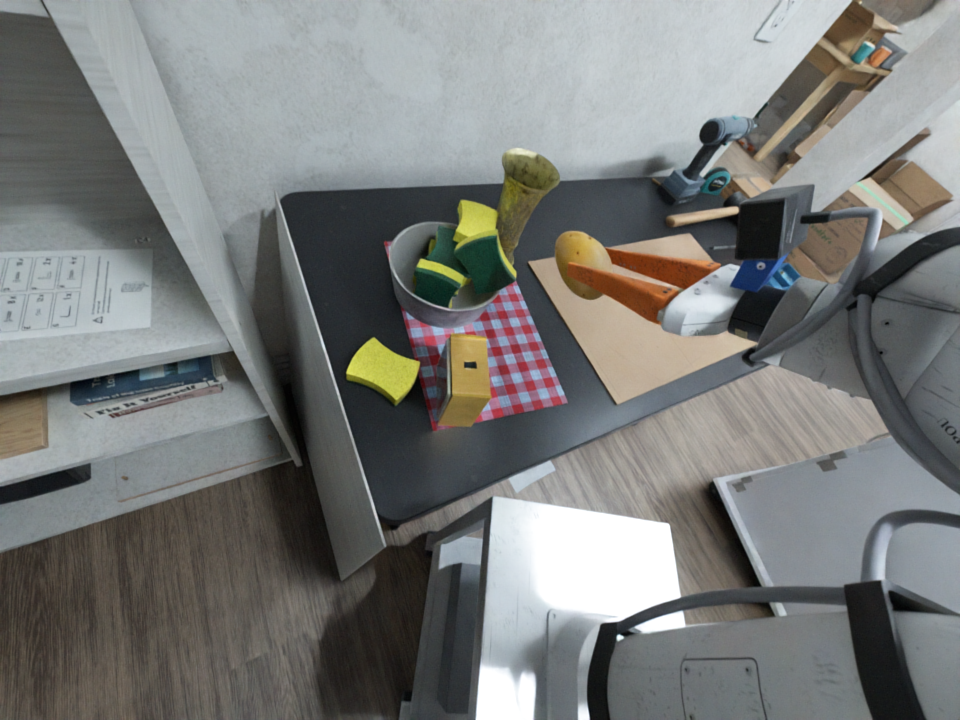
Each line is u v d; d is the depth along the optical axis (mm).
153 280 562
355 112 649
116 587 914
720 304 335
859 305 265
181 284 571
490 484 540
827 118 3246
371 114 663
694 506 1465
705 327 343
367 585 1054
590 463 1430
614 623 297
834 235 1930
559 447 588
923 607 165
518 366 639
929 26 2761
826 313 281
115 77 274
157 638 892
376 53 588
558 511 583
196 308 560
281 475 1126
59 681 821
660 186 1042
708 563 1367
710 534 1426
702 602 230
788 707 159
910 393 242
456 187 824
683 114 978
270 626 957
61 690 815
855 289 268
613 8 677
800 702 155
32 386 479
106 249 565
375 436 518
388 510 478
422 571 1107
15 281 508
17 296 500
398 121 692
